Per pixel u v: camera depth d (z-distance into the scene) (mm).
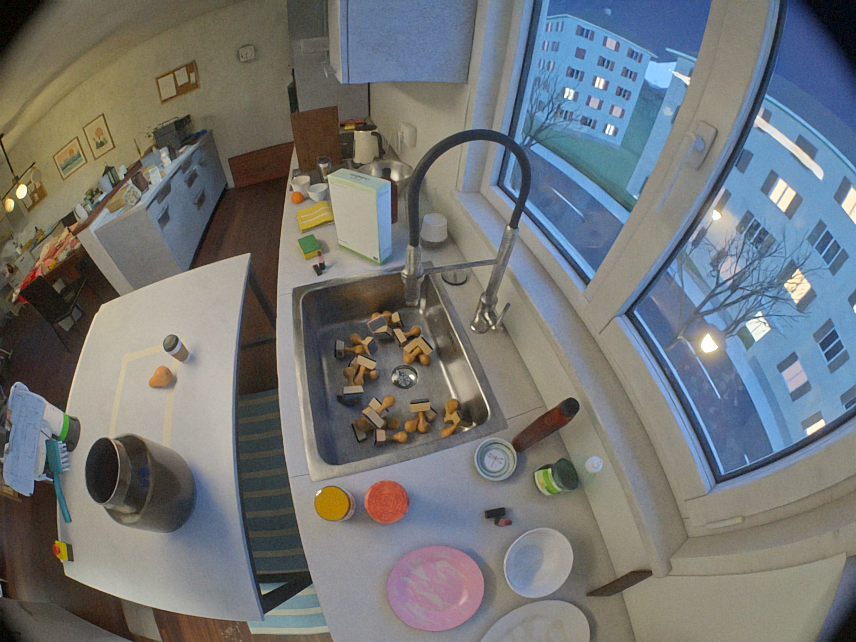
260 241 2372
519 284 642
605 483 479
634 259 391
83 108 966
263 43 1740
